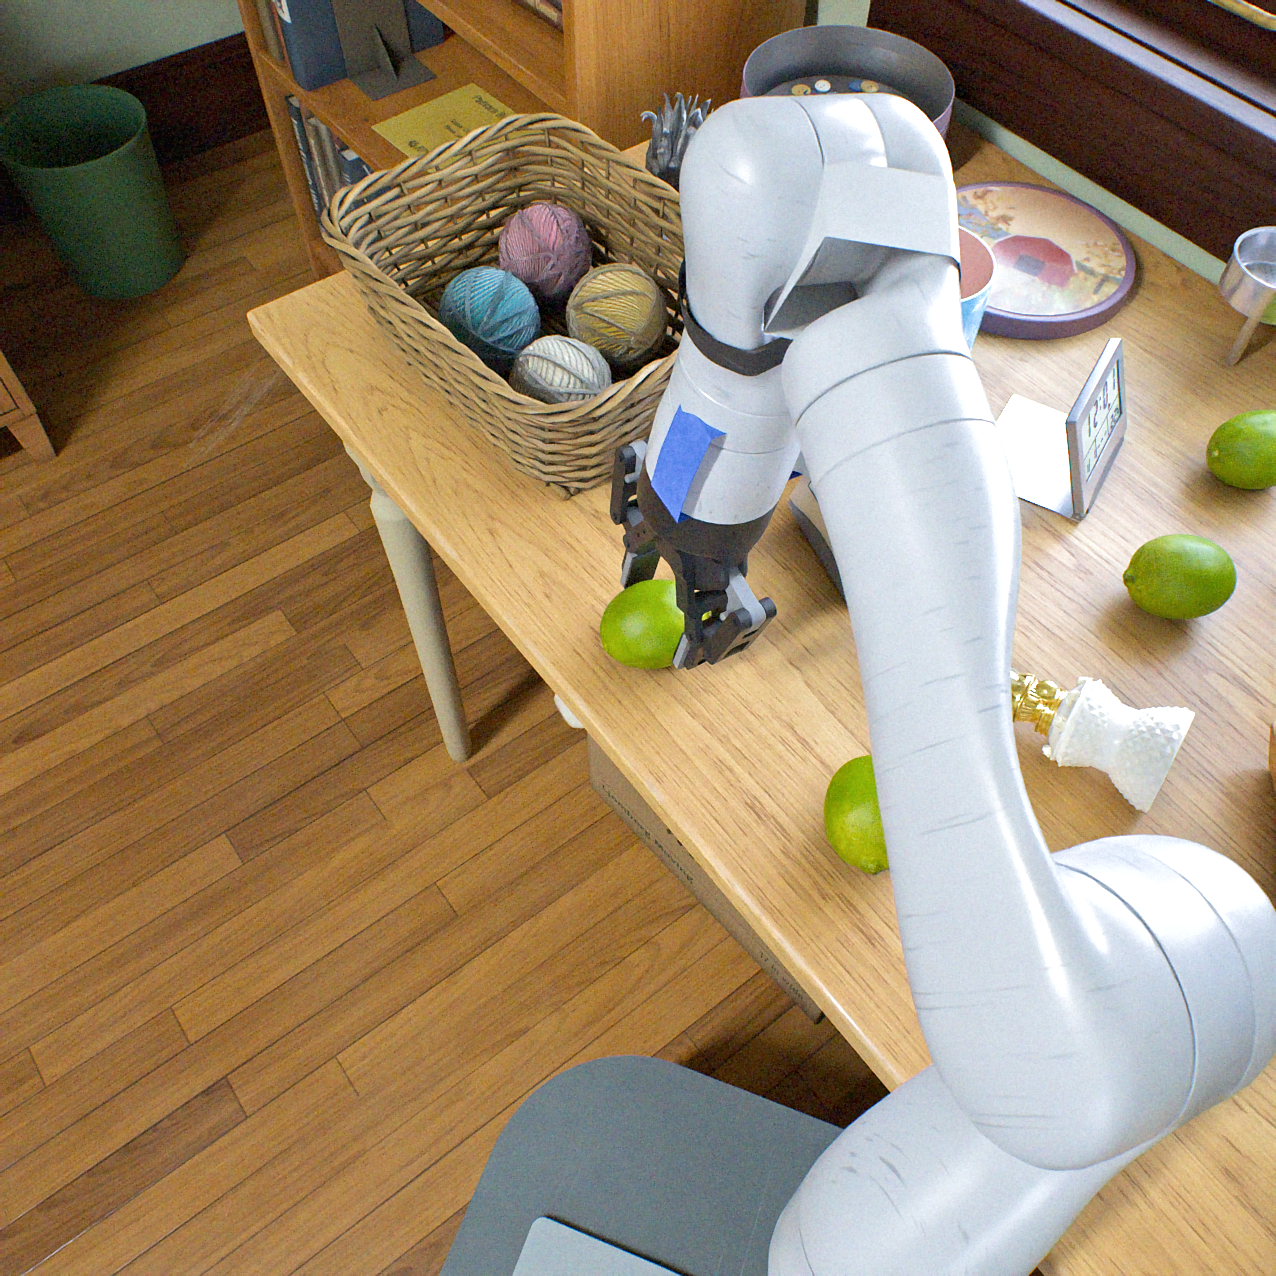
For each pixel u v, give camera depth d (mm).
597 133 1117
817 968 620
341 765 1524
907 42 1040
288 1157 1249
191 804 1489
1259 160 865
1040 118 1026
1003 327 910
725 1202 960
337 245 799
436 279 945
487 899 1421
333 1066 1304
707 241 428
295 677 1602
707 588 627
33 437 1782
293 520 1766
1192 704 720
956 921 356
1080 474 773
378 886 1428
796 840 662
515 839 1467
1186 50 924
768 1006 1350
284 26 1614
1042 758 696
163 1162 1244
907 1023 603
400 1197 1228
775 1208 958
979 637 365
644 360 855
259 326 910
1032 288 924
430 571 1190
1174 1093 330
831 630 748
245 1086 1290
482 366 729
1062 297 918
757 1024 1338
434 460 829
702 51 1130
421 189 874
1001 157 1058
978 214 979
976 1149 442
